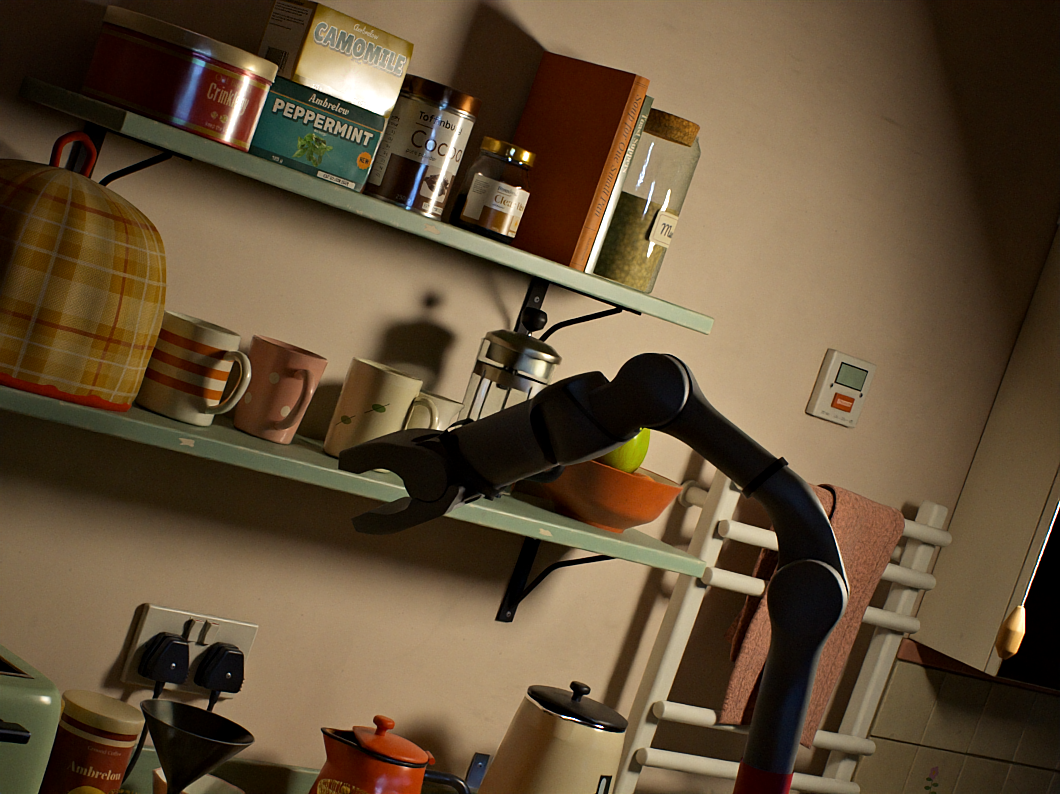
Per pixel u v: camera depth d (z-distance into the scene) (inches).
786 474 82.89
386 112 96.91
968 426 132.14
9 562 96.57
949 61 123.21
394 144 97.85
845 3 117.43
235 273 99.58
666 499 108.61
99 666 100.64
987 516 131.54
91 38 92.56
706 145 114.21
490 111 105.59
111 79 88.18
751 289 118.72
